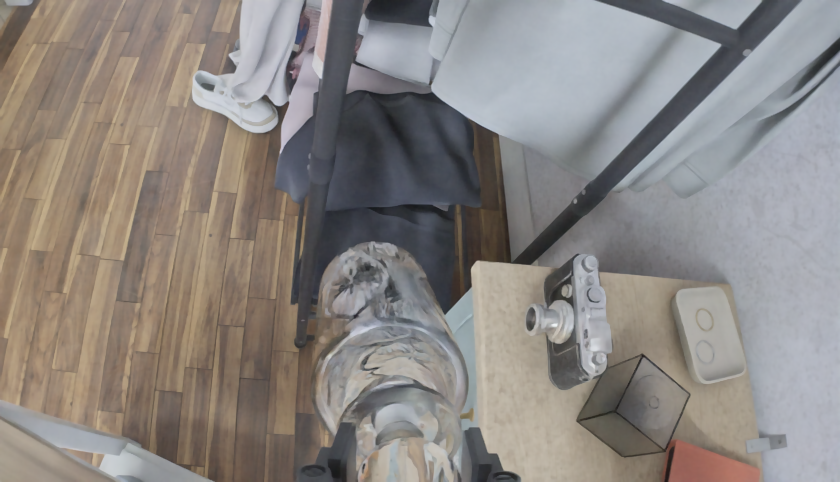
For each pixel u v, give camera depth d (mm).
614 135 706
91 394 1127
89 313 1202
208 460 1144
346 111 1250
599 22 579
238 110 1479
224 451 1162
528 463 525
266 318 1318
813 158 578
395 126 1236
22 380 1088
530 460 527
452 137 1289
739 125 603
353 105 1265
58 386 1110
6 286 1162
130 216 1330
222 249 1361
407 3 1169
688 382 612
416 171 1195
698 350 630
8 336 1118
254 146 1509
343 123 1218
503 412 542
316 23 1383
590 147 743
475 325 592
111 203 1330
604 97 675
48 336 1149
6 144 1308
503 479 177
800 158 600
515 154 1593
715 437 590
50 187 1298
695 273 806
